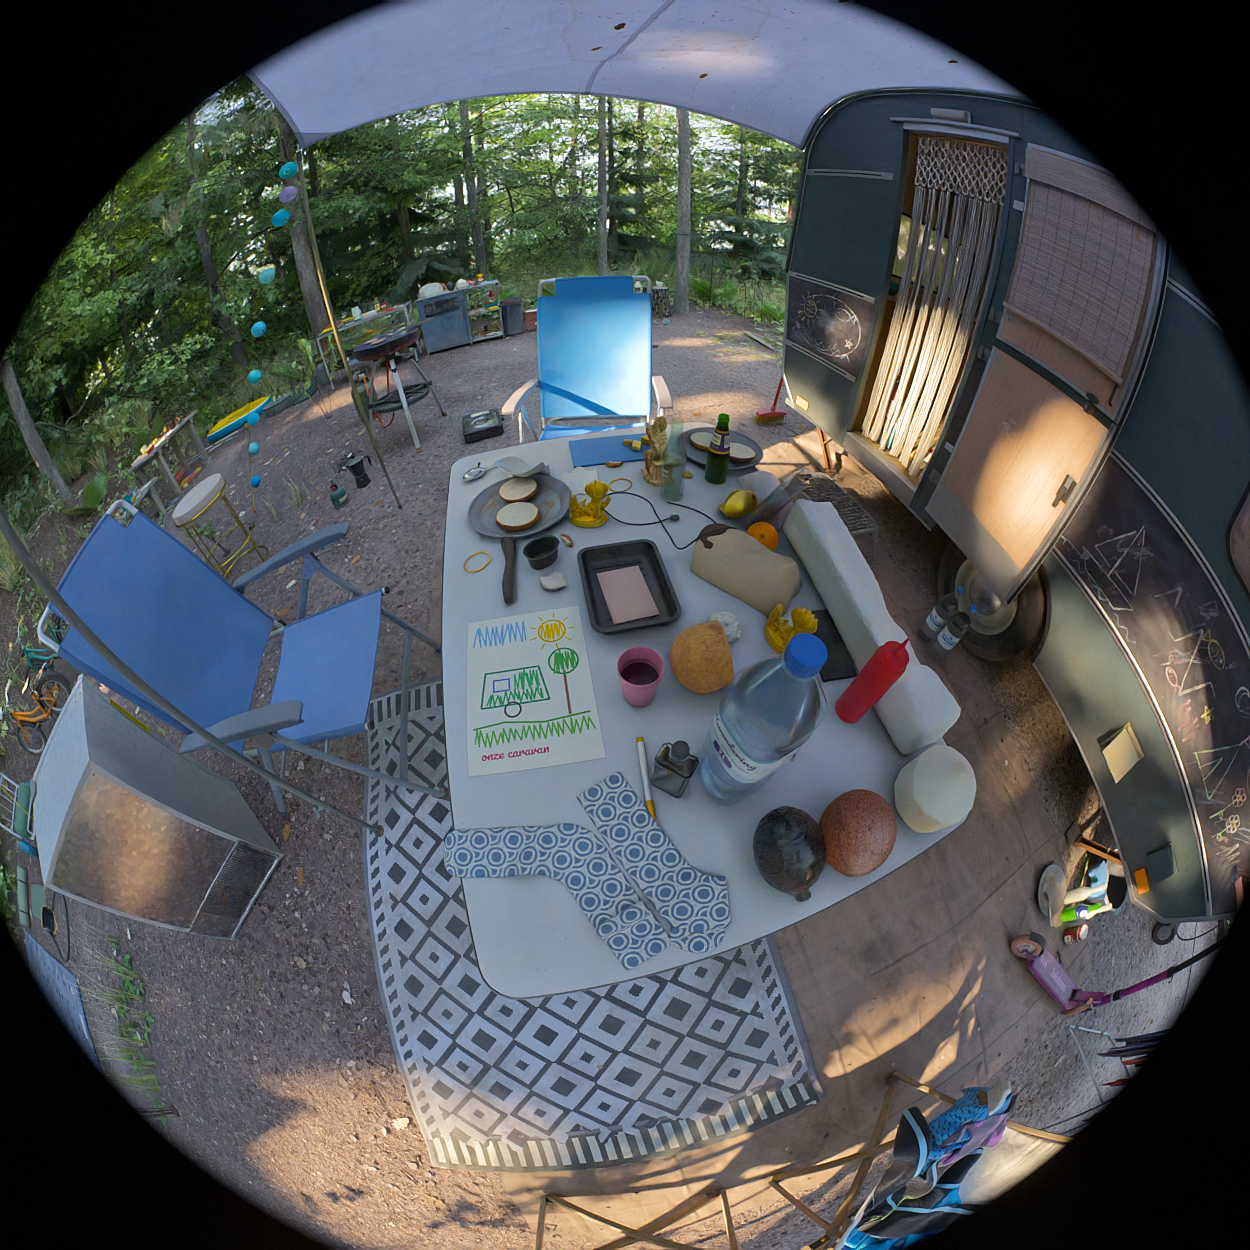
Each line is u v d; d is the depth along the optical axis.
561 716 0.652
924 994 0.742
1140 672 0.581
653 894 0.489
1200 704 0.313
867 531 1.672
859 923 0.941
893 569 1.818
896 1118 0.451
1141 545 0.527
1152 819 0.452
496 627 0.757
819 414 1.990
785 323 1.911
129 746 0.578
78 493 1.844
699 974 0.900
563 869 0.510
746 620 0.759
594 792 0.577
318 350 4.748
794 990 0.842
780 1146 0.488
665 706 0.661
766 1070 0.686
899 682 0.590
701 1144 0.521
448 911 1.003
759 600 0.758
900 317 1.240
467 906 0.476
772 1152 0.476
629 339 1.612
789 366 2.063
